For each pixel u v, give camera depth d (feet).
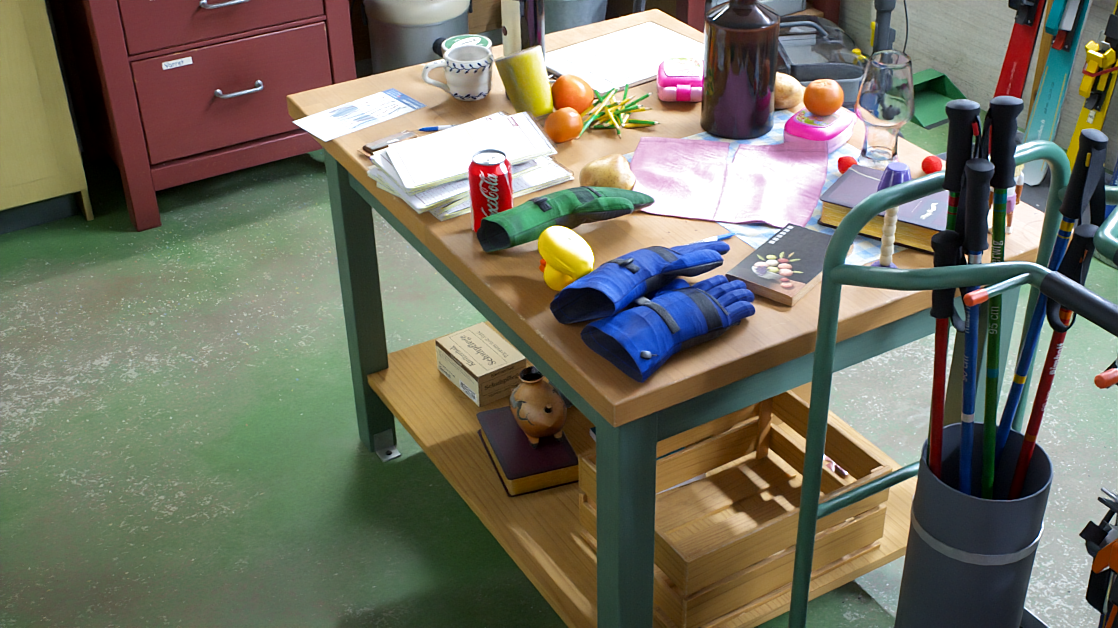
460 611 7.989
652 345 5.583
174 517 8.736
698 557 6.613
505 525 7.666
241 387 9.918
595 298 6.050
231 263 11.411
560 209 6.296
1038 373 9.866
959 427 6.097
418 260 11.391
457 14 13.260
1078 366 9.929
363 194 8.009
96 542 8.553
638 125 7.627
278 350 10.310
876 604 7.969
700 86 7.834
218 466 9.161
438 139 7.095
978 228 5.197
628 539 6.163
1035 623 7.077
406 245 11.605
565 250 5.966
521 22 7.655
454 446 8.273
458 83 7.876
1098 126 11.559
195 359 10.231
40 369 10.161
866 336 6.462
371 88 8.160
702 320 5.729
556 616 7.940
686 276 5.905
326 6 11.813
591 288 6.042
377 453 9.224
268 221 12.009
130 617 8.002
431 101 7.983
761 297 6.117
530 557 7.444
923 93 13.999
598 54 8.498
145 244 11.709
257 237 11.773
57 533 8.630
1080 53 12.415
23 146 11.407
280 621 7.950
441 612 7.985
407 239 7.580
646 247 6.511
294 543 8.508
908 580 6.189
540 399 7.932
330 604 8.058
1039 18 11.857
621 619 6.407
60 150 11.591
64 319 10.734
